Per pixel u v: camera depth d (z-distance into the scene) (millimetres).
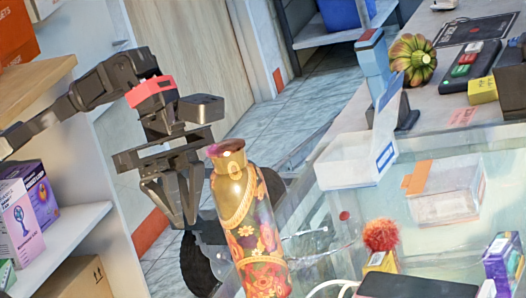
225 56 6042
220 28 6023
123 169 1928
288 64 6385
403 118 2745
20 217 3914
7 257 3915
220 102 1896
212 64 5929
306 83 6313
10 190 3883
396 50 2915
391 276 2033
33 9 4514
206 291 4528
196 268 4491
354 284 2024
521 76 2571
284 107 6111
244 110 6159
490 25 3163
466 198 2222
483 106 2743
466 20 3241
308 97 6139
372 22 6331
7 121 3716
